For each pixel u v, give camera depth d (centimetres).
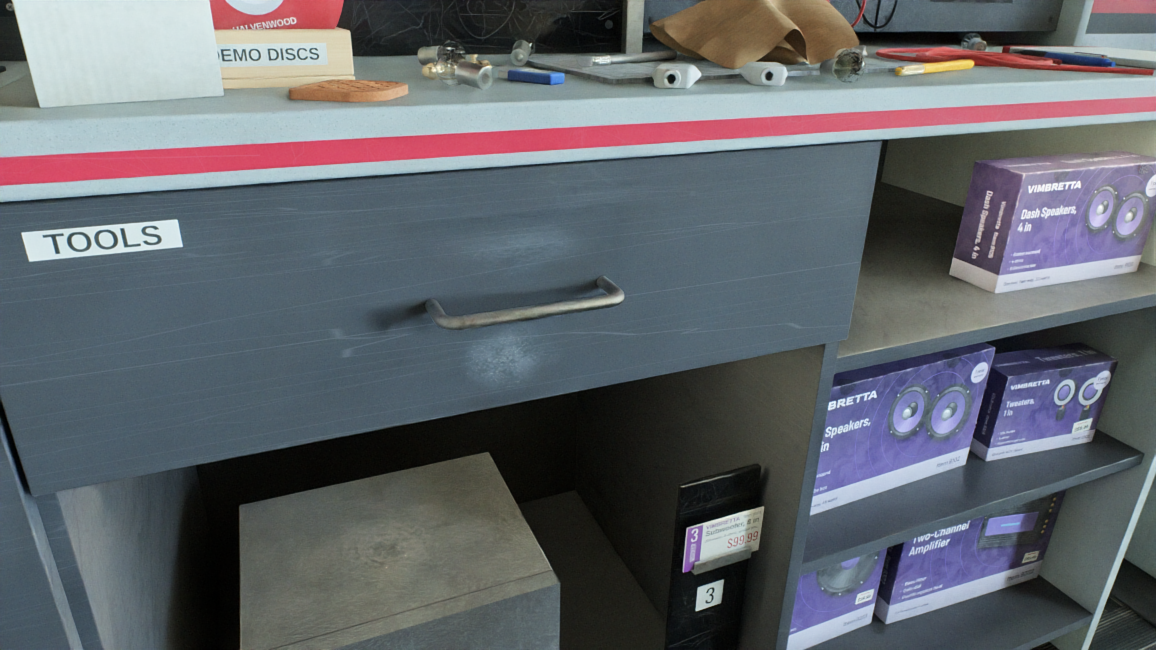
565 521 132.9
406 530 85.5
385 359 51.1
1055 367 99.9
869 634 110.6
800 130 55.6
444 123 45.3
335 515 87.7
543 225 52.0
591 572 121.4
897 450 93.7
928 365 90.0
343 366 50.1
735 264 59.9
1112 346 106.9
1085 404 103.8
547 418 132.6
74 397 44.2
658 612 113.5
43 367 42.9
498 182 49.6
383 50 73.7
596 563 123.3
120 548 61.4
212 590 109.1
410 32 74.0
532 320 54.5
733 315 61.8
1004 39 115.8
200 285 44.6
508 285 52.7
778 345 65.0
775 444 79.6
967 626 112.4
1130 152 96.6
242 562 80.3
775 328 64.1
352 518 87.3
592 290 55.5
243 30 49.1
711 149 53.3
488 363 54.3
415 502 90.2
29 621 48.1
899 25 96.8
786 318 64.2
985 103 62.0
